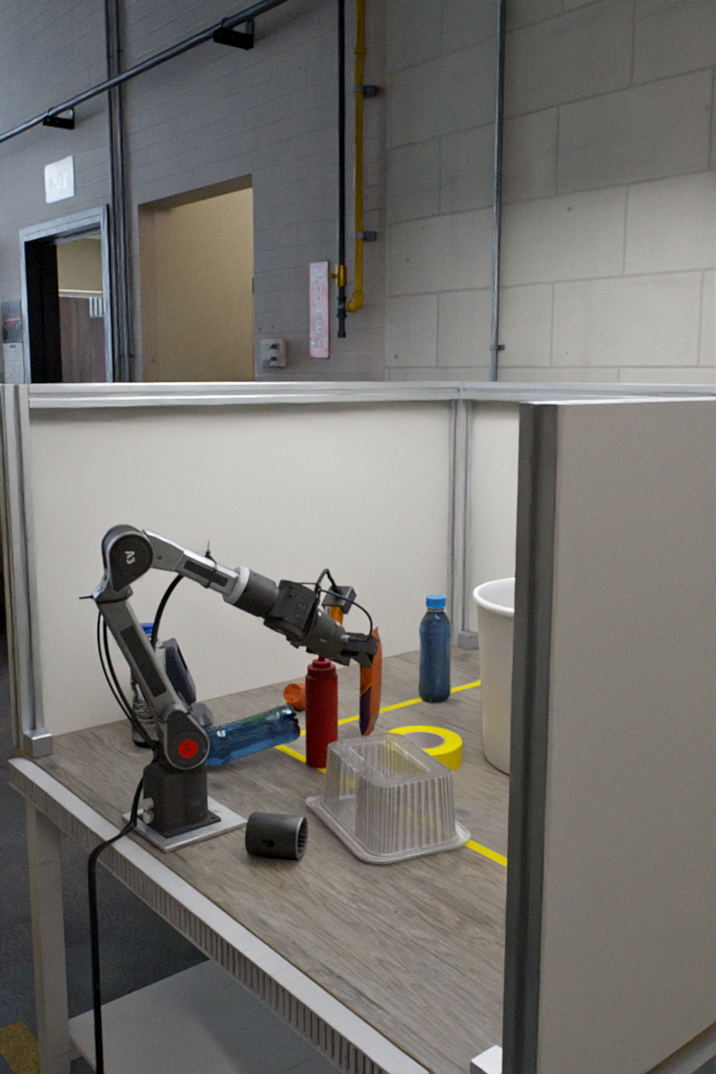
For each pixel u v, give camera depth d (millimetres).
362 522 2204
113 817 1474
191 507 1924
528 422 774
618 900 873
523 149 2446
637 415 805
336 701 1652
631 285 2242
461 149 2607
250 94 3328
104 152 4198
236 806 1512
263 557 2046
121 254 4167
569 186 2349
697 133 2081
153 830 1413
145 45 3842
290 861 1343
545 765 795
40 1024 1822
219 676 2012
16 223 5029
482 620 1642
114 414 1799
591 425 769
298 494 2083
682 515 864
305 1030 1052
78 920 2643
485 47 2509
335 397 2064
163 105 3780
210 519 1954
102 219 4251
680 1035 972
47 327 5064
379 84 2829
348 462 2158
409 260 2802
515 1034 853
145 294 4086
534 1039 834
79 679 1818
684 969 961
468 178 2597
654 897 910
